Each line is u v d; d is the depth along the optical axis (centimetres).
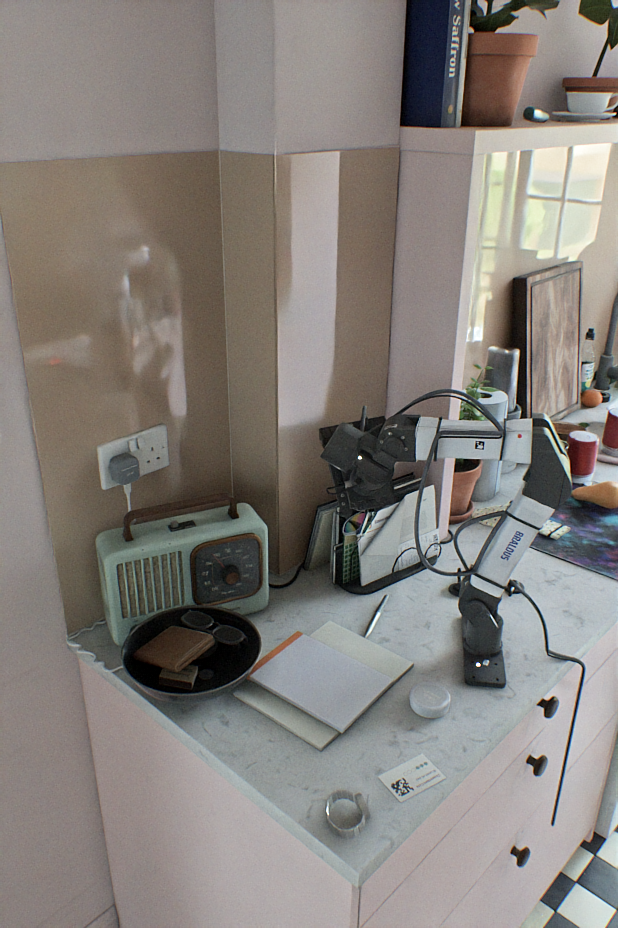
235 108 131.3
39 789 151.8
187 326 143.1
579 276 235.1
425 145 146.1
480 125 152.7
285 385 146.6
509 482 203.4
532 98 196.4
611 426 216.1
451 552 172.3
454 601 155.7
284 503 157.1
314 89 130.2
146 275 133.2
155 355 139.8
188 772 130.5
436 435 122.6
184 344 143.8
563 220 226.9
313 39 126.8
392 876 115.8
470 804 131.3
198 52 128.0
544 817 168.6
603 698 174.5
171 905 154.8
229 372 153.6
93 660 138.1
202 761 125.6
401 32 141.2
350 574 158.2
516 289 215.5
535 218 214.8
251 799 115.1
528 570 166.0
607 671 170.0
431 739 122.5
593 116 178.8
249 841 123.0
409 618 150.5
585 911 192.3
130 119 122.8
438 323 157.0
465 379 213.6
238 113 131.2
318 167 135.7
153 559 136.2
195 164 133.6
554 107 205.4
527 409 225.2
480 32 149.8
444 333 156.8
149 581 137.7
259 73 125.4
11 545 130.5
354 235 147.9
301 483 159.2
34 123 112.1
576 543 175.6
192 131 131.8
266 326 142.1
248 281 141.7
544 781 160.0
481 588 133.1
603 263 256.1
